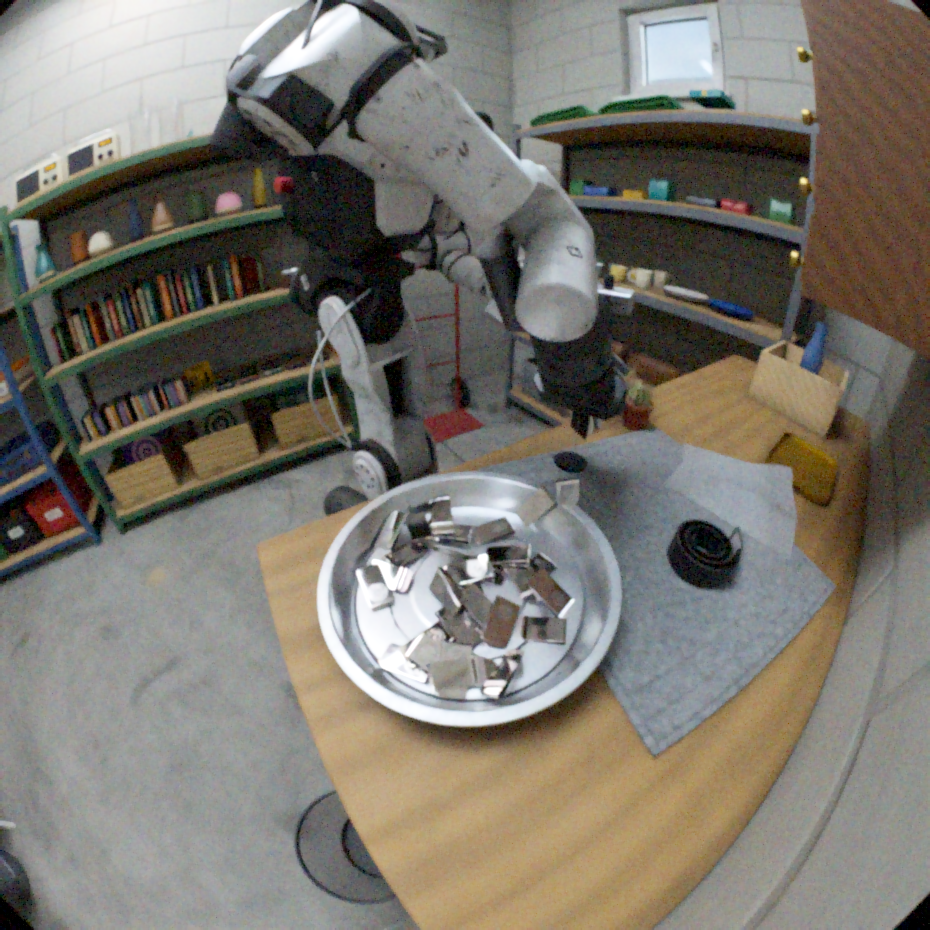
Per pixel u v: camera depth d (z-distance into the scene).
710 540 0.386
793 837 0.086
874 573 0.266
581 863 0.154
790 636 0.278
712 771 0.194
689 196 1.069
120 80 0.599
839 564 0.344
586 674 0.249
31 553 1.042
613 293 0.388
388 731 0.253
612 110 1.047
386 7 0.124
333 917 0.385
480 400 2.492
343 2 0.118
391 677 0.281
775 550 0.379
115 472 1.290
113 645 0.916
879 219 0.129
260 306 1.374
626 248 1.668
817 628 0.279
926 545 0.162
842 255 0.176
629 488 0.500
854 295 0.181
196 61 0.787
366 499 1.162
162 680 0.866
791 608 0.306
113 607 1.054
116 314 1.076
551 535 0.413
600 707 0.264
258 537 1.463
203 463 1.571
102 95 0.588
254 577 1.286
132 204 0.952
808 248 0.209
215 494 1.692
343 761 0.227
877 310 0.165
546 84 1.505
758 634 0.291
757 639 0.286
